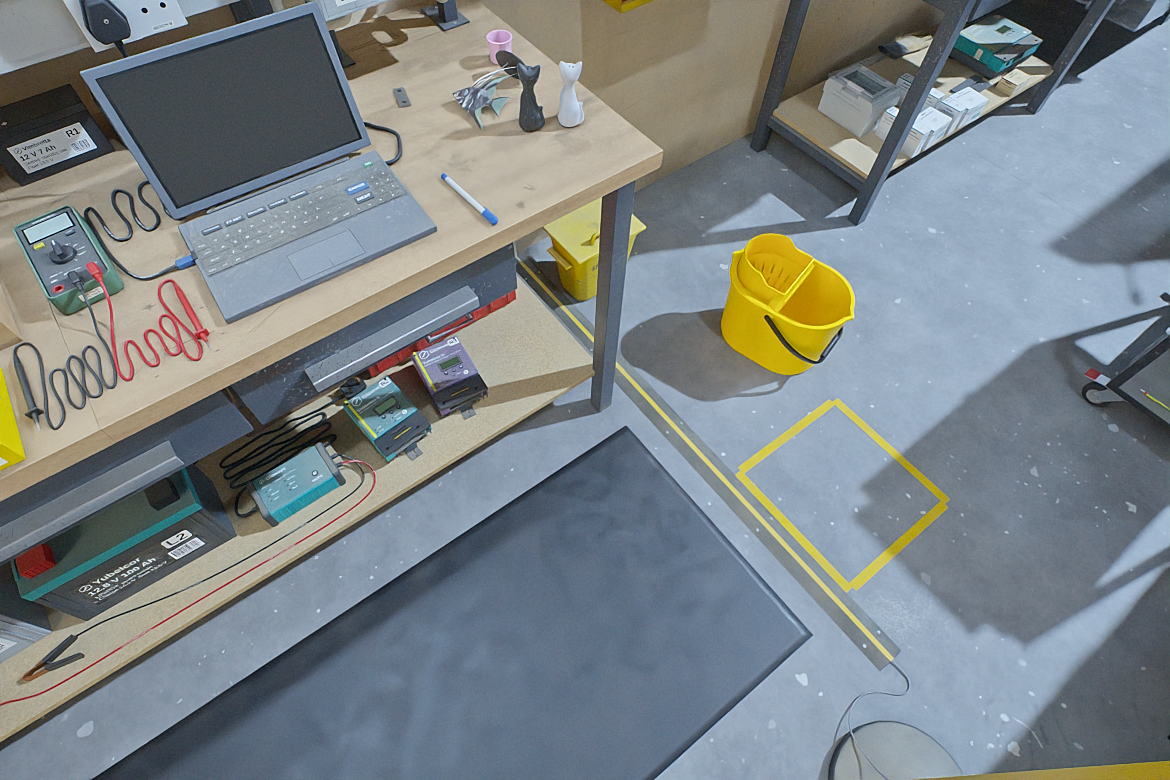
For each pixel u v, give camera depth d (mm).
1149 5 2494
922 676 1531
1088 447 1865
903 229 2329
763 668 1533
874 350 2039
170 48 911
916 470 1818
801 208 2380
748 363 2006
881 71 2544
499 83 1250
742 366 1999
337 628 1568
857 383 1972
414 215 1036
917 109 1954
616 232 1307
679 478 1795
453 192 1084
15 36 889
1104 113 2714
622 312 2107
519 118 1160
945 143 2593
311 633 1561
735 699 1497
